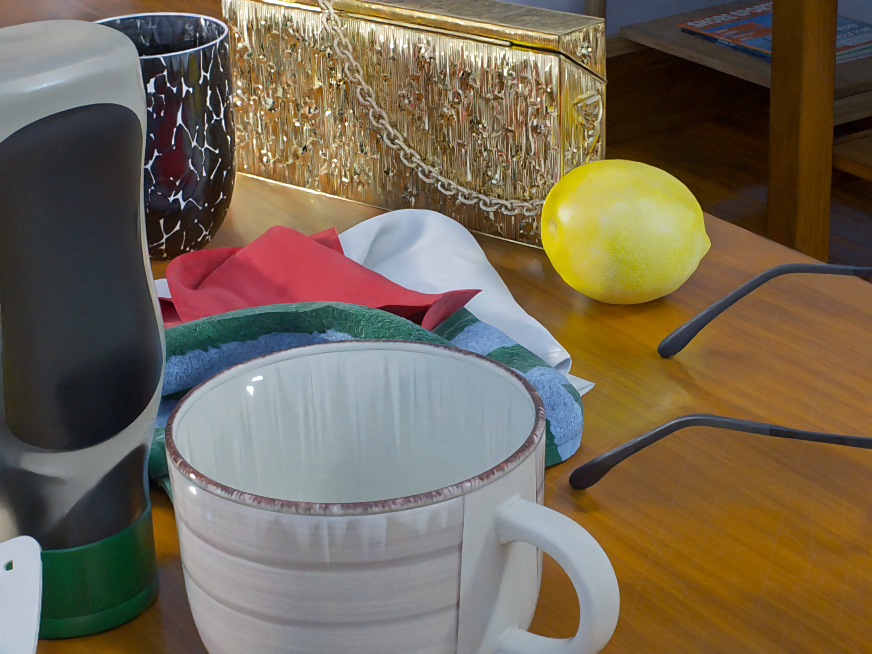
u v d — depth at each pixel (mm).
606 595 566
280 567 568
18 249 597
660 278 849
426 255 883
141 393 642
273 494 662
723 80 3482
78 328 617
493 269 880
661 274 848
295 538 562
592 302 878
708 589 663
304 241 869
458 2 942
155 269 931
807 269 800
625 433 765
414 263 877
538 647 587
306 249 866
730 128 3445
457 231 903
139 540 655
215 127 911
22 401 612
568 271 853
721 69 3057
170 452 590
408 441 664
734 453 747
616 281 845
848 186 3172
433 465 664
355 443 666
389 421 663
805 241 2729
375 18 947
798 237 2720
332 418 662
